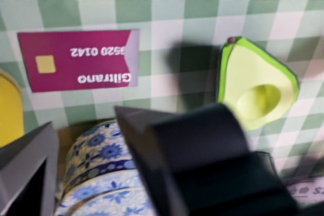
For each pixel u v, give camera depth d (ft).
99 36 0.757
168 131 0.221
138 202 0.760
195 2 0.754
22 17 0.693
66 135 0.964
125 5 0.723
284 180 1.439
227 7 0.781
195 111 0.238
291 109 1.103
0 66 0.762
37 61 0.768
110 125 0.871
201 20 0.791
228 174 0.206
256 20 0.824
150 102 0.943
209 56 0.872
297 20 0.851
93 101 0.895
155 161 0.250
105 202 0.737
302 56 0.944
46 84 0.819
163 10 0.751
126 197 0.740
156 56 0.836
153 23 0.769
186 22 0.786
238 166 0.212
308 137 1.243
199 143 0.219
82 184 0.720
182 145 0.217
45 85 0.820
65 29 0.733
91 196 0.737
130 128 0.336
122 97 0.907
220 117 0.229
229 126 0.225
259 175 0.200
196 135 0.220
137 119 0.337
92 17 0.726
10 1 0.665
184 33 0.806
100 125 0.883
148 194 0.348
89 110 0.915
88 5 0.706
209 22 0.799
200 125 0.224
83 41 0.758
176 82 0.911
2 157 0.303
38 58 0.763
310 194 1.556
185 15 0.772
